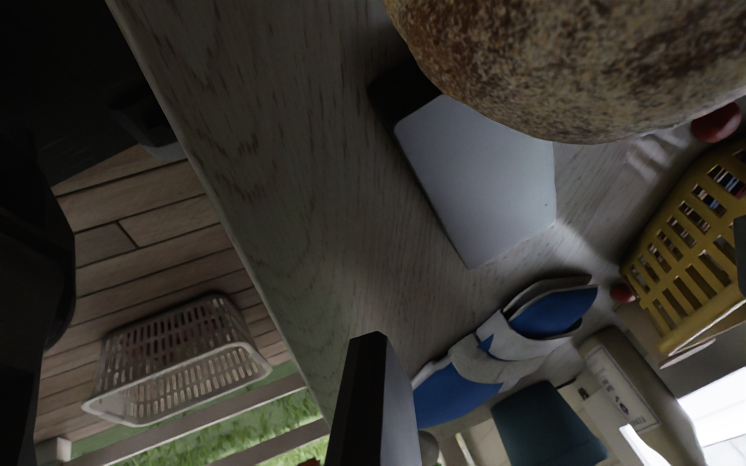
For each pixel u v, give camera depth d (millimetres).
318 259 229
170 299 1641
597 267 412
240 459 2096
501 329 393
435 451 707
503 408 812
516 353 398
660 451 585
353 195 199
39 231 540
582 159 249
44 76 749
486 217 210
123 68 765
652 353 526
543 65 56
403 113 141
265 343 2206
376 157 185
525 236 243
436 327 376
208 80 132
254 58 132
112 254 1357
